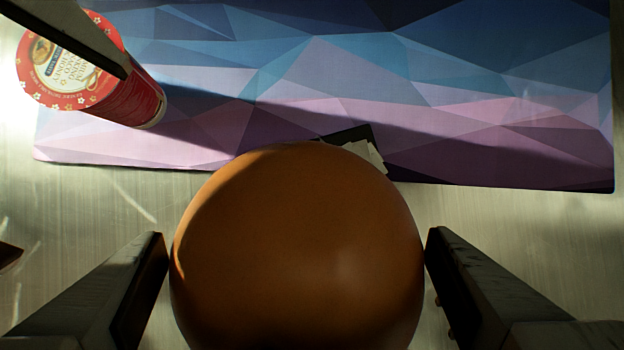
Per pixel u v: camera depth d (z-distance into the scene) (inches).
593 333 2.39
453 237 3.64
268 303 2.85
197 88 13.95
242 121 13.88
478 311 2.98
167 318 13.20
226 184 3.43
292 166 3.35
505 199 14.07
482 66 14.43
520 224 13.99
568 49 14.63
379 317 3.00
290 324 2.87
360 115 14.06
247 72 14.08
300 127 13.93
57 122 13.64
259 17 14.32
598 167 14.18
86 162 13.52
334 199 3.14
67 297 2.83
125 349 2.93
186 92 13.92
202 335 3.11
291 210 3.03
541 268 13.85
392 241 3.23
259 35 14.25
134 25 14.12
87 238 13.39
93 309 2.71
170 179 13.71
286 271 2.85
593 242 14.02
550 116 14.32
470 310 2.97
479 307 2.96
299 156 3.48
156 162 13.61
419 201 13.95
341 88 14.15
